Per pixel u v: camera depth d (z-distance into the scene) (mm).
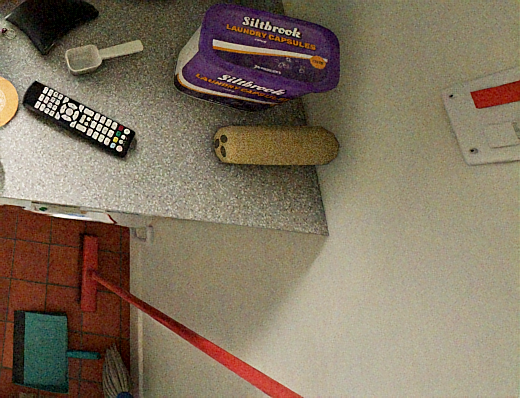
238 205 451
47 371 1132
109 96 516
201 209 452
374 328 369
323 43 404
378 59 393
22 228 1303
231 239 648
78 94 520
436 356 312
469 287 293
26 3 549
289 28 414
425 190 333
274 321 517
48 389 1090
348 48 434
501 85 278
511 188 273
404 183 353
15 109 511
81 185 470
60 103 493
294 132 423
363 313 383
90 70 517
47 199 465
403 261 347
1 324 1191
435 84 333
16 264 1259
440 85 329
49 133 499
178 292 852
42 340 1164
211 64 406
